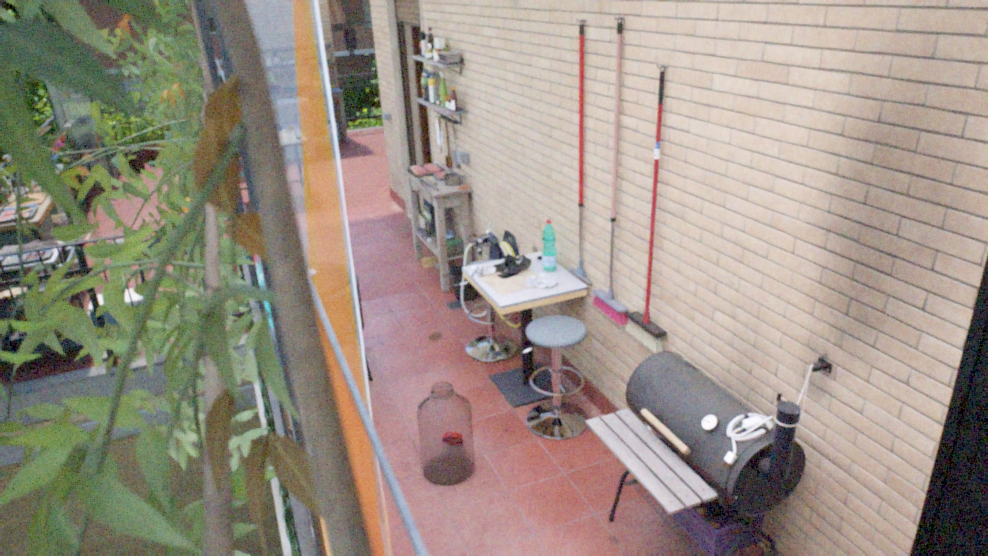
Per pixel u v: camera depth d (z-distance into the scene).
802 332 2.544
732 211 2.780
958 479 2.015
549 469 3.757
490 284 4.136
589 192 3.839
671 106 3.015
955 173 1.902
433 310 5.605
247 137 0.181
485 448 3.950
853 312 2.311
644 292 3.510
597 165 3.700
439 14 5.595
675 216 3.145
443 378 4.656
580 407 4.241
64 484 0.233
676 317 3.282
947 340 2.015
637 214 3.429
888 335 2.205
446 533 3.366
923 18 1.899
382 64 7.672
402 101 7.401
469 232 5.790
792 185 2.453
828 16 2.181
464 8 5.062
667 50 2.970
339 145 11.348
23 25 0.140
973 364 1.902
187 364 5.145
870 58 2.073
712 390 2.793
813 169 2.359
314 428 0.150
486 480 3.702
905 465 2.235
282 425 2.618
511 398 4.365
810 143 2.344
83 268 4.729
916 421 2.164
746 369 2.879
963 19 1.802
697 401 2.756
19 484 0.307
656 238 3.311
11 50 0.138
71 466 0.312
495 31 4.618
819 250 2.396
